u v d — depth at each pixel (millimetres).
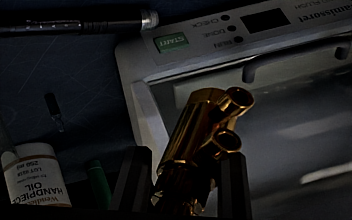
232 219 178
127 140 783
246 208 201
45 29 503
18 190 676
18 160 696
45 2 507
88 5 526
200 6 571
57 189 679
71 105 667
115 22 520
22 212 181
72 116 689
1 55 554
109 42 582
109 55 602
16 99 626
